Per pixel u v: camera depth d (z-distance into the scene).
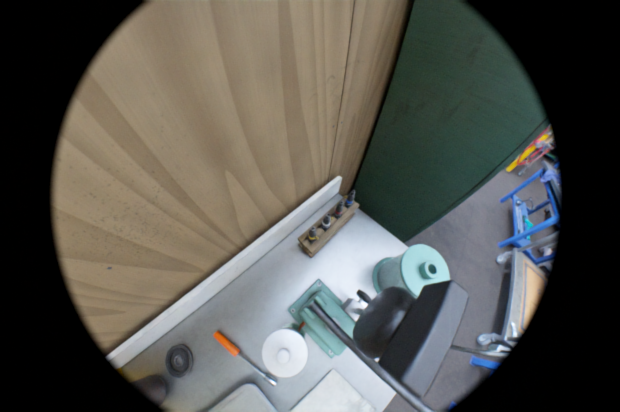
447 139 0.408
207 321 0.382
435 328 0.105
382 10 0.236
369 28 0.254
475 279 1.155
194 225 0.272
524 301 0.752
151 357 0.294
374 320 0.187
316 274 0.481
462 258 1.298
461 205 1.707
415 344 0.105
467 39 0.225
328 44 0.227
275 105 0.245
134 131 0.127
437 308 0.118
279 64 0.200
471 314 0.975
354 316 0.314
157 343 0.322
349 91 0.356
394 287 0.219
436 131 0.422
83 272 0.138
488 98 0.265
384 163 0.659
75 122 0.079
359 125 0.515
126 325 0.252
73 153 0.089
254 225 0.432
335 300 0.422
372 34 0.271
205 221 0.288
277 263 0.501
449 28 0.236
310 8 0.163
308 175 0.480
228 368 0.312
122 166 0.134
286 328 0.252
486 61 0.224
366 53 0.302
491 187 1.923
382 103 0.537
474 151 0.361
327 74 0.274
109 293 0.187
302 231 0.573
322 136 0.402
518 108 0.222
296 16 0.162
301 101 0.278
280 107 0.255
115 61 0.080
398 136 0.537
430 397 0.658
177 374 0.277
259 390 0.279
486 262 1.242
